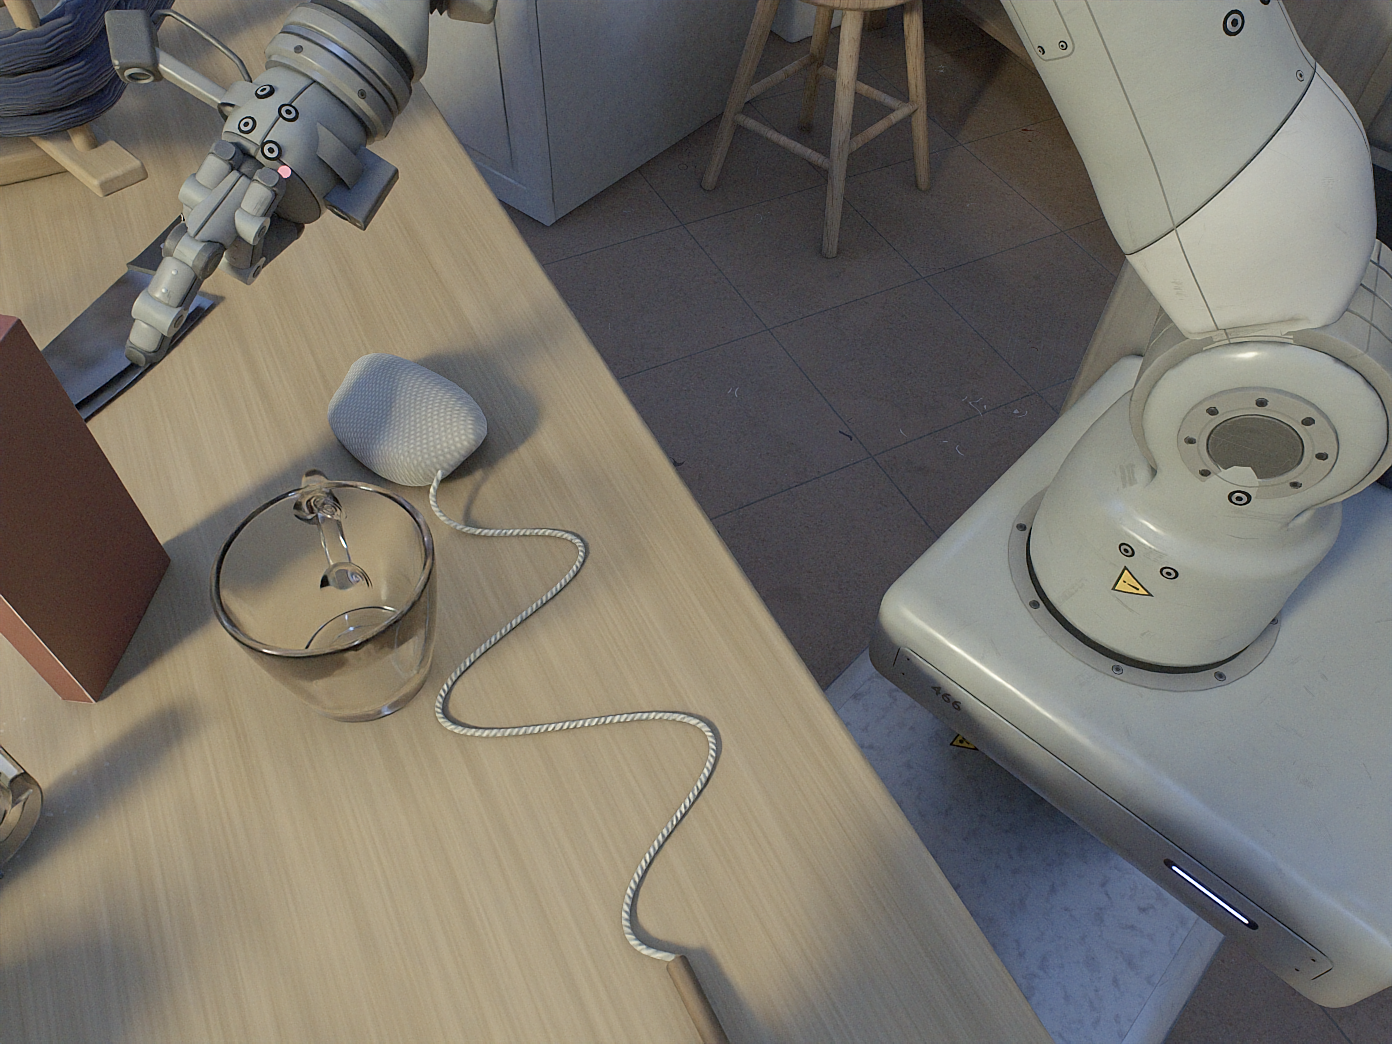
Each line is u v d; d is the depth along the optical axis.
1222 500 0.453
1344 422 0.407
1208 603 0.491
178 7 0.882
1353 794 0.504
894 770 1.049
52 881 0.429
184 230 0.421
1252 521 0.458
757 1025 0.404
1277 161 0.365
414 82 0.496
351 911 0.426
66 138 0.598
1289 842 0.488
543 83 1.771
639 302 1.854
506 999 0.407
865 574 1.501
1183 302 0.406
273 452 0.578
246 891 0.429
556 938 0.422
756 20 1.812
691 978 0.406
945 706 0.581
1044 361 1.794
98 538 0.467
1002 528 0.599
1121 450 0.508
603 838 0.448
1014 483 0.622
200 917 0.422
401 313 0.652
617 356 1.765
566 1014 0.405
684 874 0.440
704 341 1.796
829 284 1.903
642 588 0.530
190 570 0.527
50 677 0.462
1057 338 1.832
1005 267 1.951
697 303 1.857
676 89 2.073
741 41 2.165
